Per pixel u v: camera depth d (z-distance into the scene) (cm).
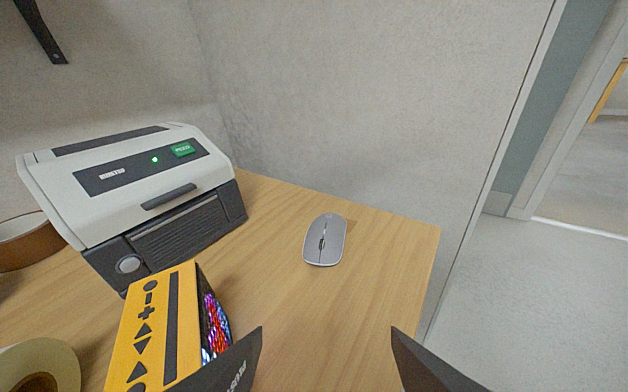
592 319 100.3
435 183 45.7
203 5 57.8
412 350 8.3
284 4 45.6
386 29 37.7
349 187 59.5
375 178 53.4
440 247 52.4
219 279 28.1
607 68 107.7
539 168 141.5
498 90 33.4
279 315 23.5
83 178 22.9
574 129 123.7
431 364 7.4
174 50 60.4
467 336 98.1
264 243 33.2
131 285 16.5
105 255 22.9
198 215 30.0
